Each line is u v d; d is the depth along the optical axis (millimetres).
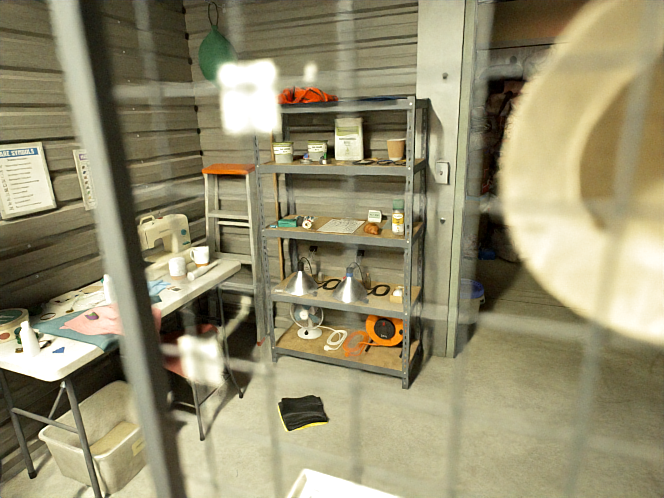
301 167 2309
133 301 369
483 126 5081
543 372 2589
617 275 325
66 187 2101
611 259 228
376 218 2559
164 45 2614
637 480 1826
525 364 2676
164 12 2593
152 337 393
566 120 290
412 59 2319
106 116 329
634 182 366
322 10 2421
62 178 2084
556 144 299
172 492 437
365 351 2660
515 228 321
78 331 1664
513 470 1898
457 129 2339
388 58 2365
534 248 327
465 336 3030
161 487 436
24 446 1896
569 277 330
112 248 357
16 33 1848
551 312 3336
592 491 1782
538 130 292
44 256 2027
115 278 367
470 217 249
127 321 378
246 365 360
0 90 1792
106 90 327
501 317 3285
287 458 2010
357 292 2502
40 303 2032
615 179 366
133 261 365
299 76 2605
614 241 225
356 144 2416
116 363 2307
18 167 1879
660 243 341
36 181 1957
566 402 2320
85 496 1845
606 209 226
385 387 2502
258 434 2168
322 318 2777
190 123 2889
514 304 3494
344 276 2883
